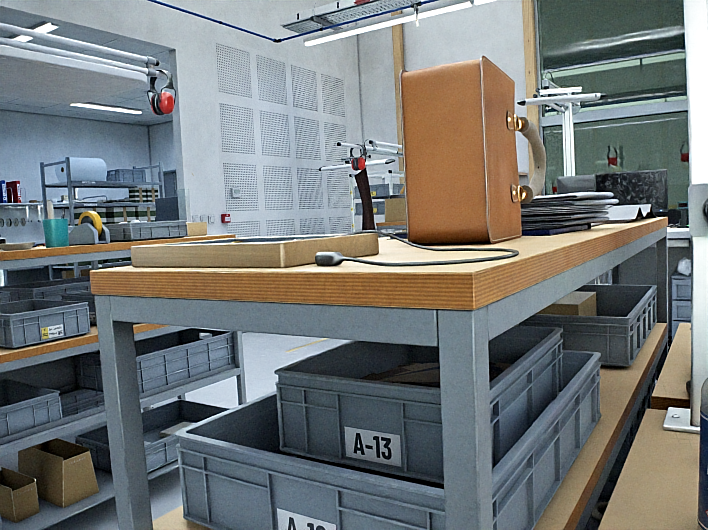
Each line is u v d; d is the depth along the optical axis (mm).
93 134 9624
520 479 642
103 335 680
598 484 856
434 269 467
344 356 939
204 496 721
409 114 802
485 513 456
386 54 7877
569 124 4922
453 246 776
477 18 7166
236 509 692
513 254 544
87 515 2333
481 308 448
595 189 4361
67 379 2527
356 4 5695
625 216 1398
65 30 5279
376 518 579
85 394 3070
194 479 727
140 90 7829
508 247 695
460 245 791
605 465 906
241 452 666
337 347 930
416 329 460
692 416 943
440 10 5693
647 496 740
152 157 10563
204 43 5739
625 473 810
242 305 557
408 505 554
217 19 5883
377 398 717
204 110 5747
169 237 2508
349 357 952
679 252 4110
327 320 505
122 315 657
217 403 3786
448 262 503
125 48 5957
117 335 676
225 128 5989
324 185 7440
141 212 7434
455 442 451
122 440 682
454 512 457
